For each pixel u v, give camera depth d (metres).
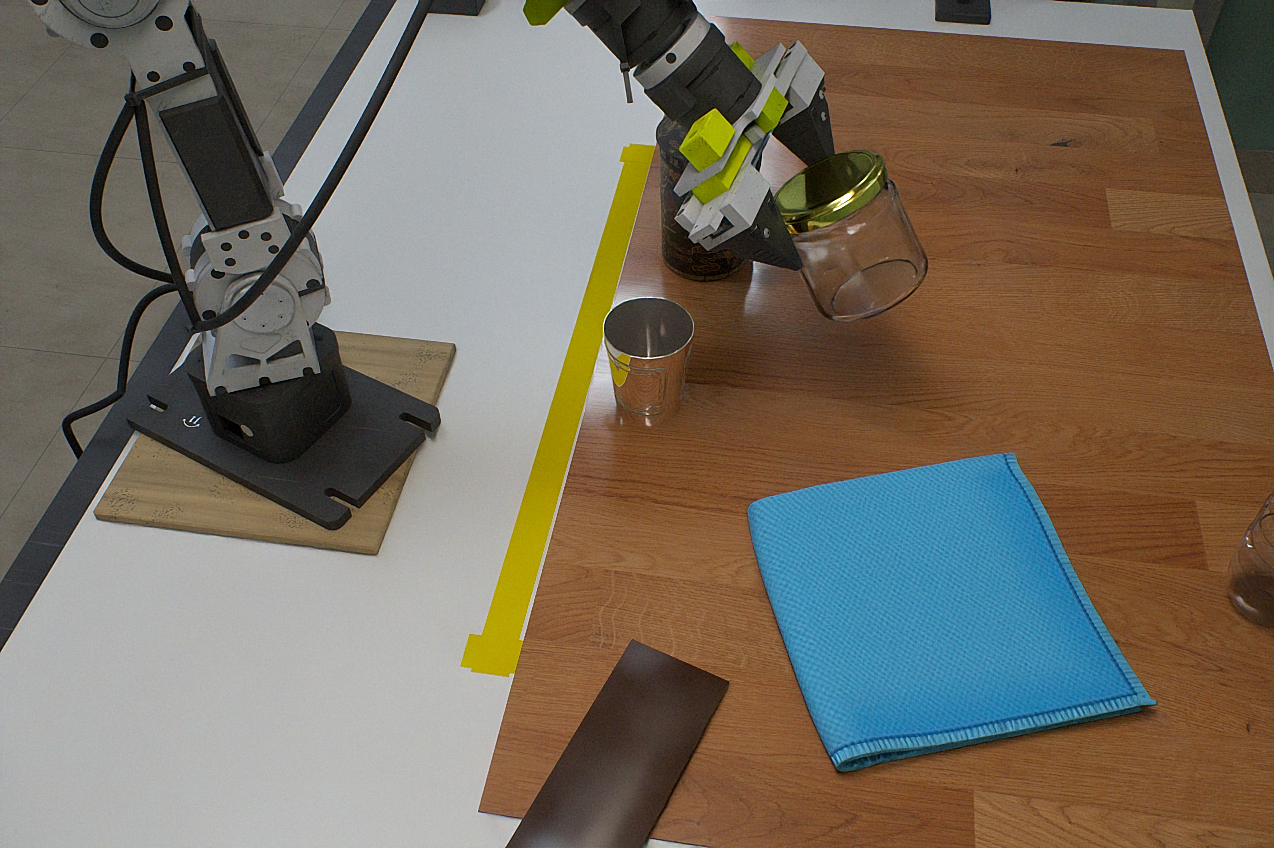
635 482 0.881
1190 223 1.083
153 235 2.434
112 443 0.920
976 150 1.163
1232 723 0.744
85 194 2.531
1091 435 0.909
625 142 1.182
